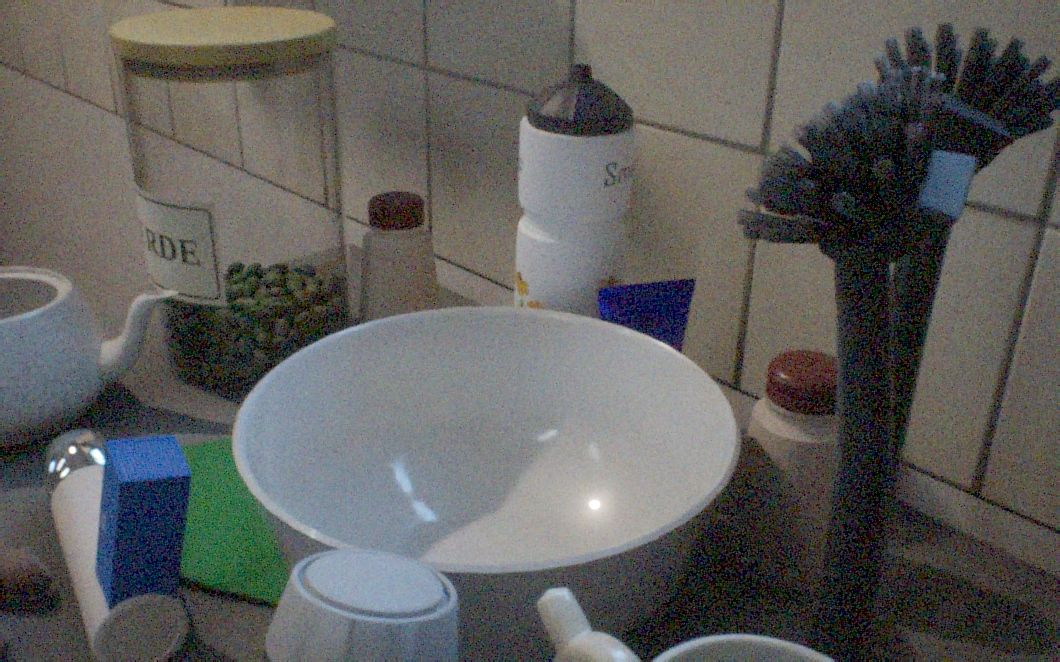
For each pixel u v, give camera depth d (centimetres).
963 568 51.3
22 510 55.2
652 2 59.6
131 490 40.7
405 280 68.9
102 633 42.8
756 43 55.3
